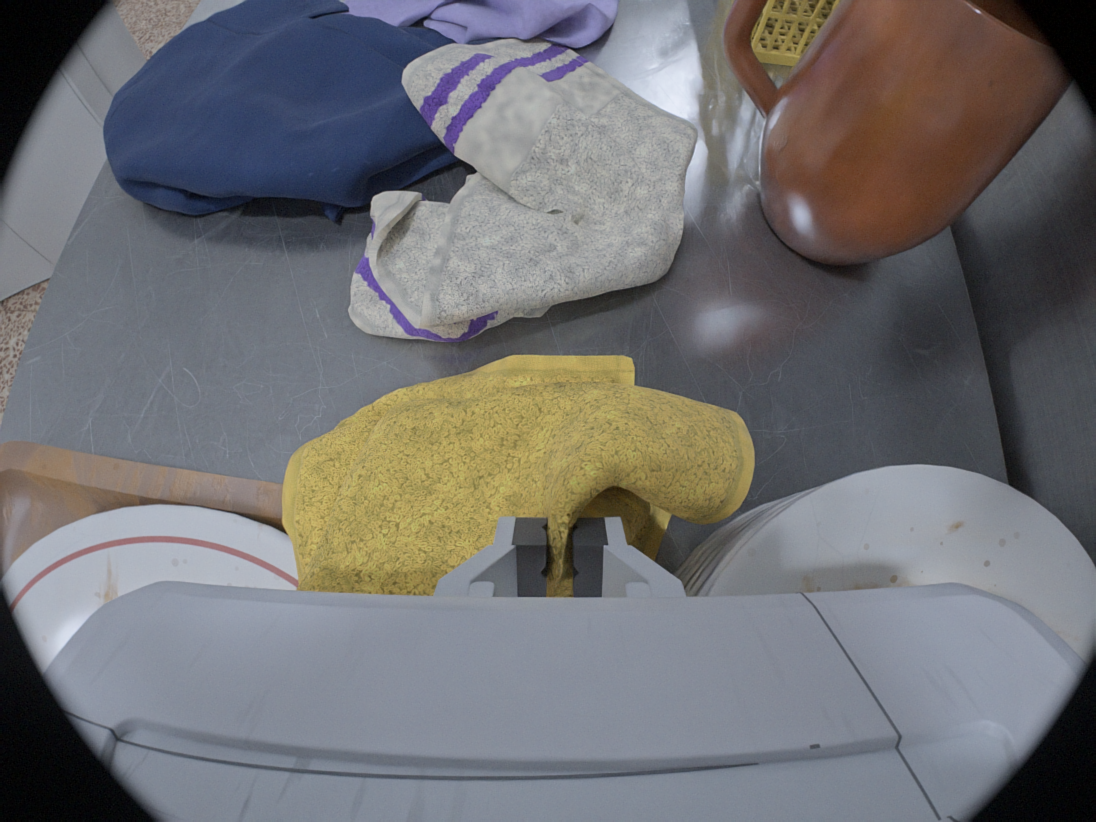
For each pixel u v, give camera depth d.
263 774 0.067
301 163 0.274
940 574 0.181
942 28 0.166
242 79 0.302
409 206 0.273
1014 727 0.068
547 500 0.161
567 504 0.144
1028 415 0.269
